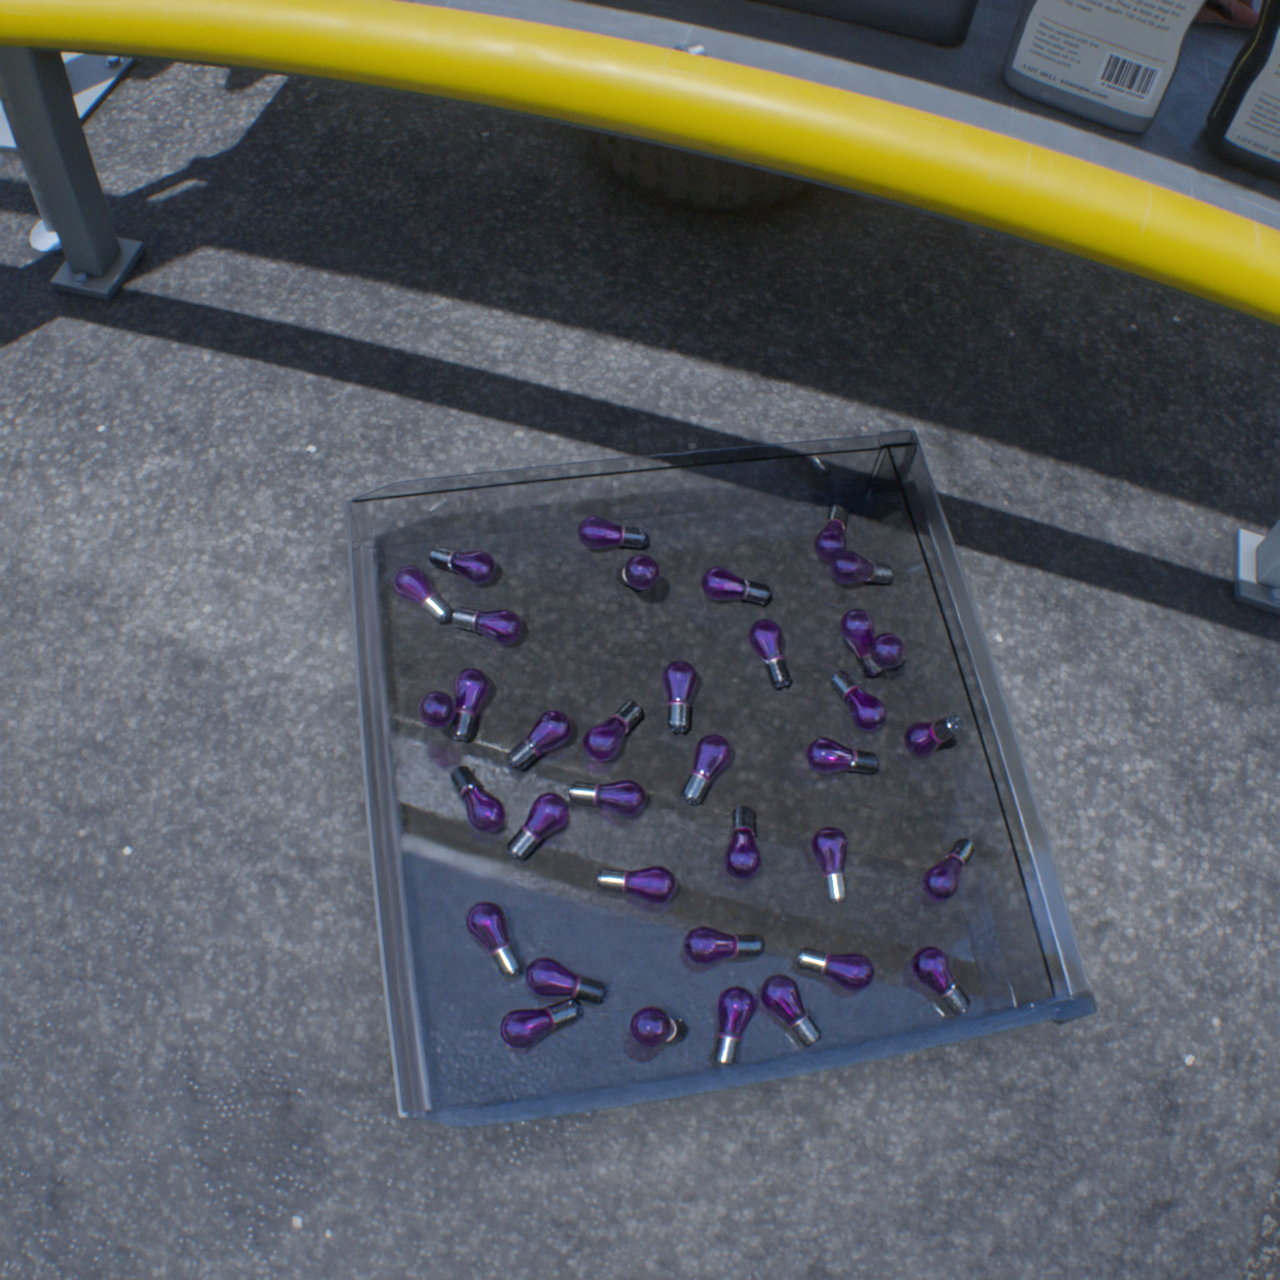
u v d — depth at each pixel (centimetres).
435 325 101.9
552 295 104.5
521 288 104.6
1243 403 105.8
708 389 100.6
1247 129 73.4
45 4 55.7
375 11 54.4
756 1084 73.9
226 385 97.3
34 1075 69.4
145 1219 65.8
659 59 53.5
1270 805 85.9
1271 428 104.7
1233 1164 72.3
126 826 78.5
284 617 87.3
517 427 97.1
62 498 90.8
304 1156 69.2
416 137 114.0
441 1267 66.6
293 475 93.3
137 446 93.7
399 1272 66.2
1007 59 76.4
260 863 78.2
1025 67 75.1
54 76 82.4
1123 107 74.6
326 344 100.1
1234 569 96.1
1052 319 108.4
